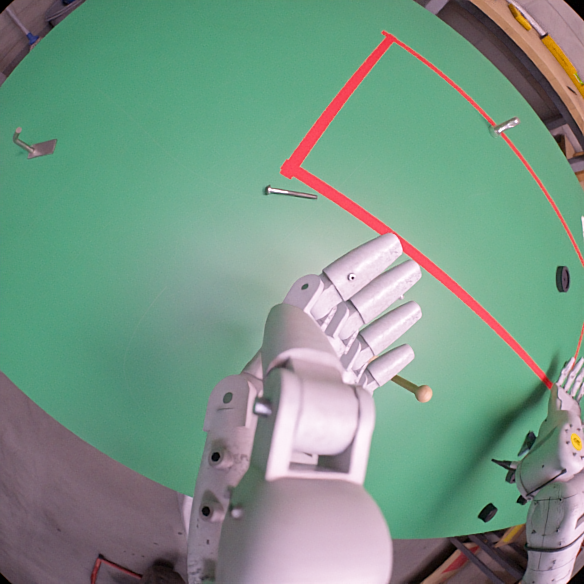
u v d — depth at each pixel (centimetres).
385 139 27.7
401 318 12.1
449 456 31.3
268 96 25.1
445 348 29.9
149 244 23.6
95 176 22.1
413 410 29.4
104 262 22.8
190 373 24.7
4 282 20.0
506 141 32.3
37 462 84.8
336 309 10.5
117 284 23.1
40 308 21.3
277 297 26.0
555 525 11.9
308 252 26.4
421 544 131.8
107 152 22.2
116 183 22.7
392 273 11.2
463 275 30.2
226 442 6.9
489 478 34.2
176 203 24.0
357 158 27.1
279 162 25.6
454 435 31.2
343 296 10.0
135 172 23.0
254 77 24.7
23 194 20.1
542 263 34.3
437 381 29.9
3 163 18.9
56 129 20.5
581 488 12.8
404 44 28.3
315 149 26.2
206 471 6.4
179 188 23.9
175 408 24.4
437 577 114.6
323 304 10.0
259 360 8.8
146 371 23.9
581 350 40.2
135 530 95.6
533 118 35.0
